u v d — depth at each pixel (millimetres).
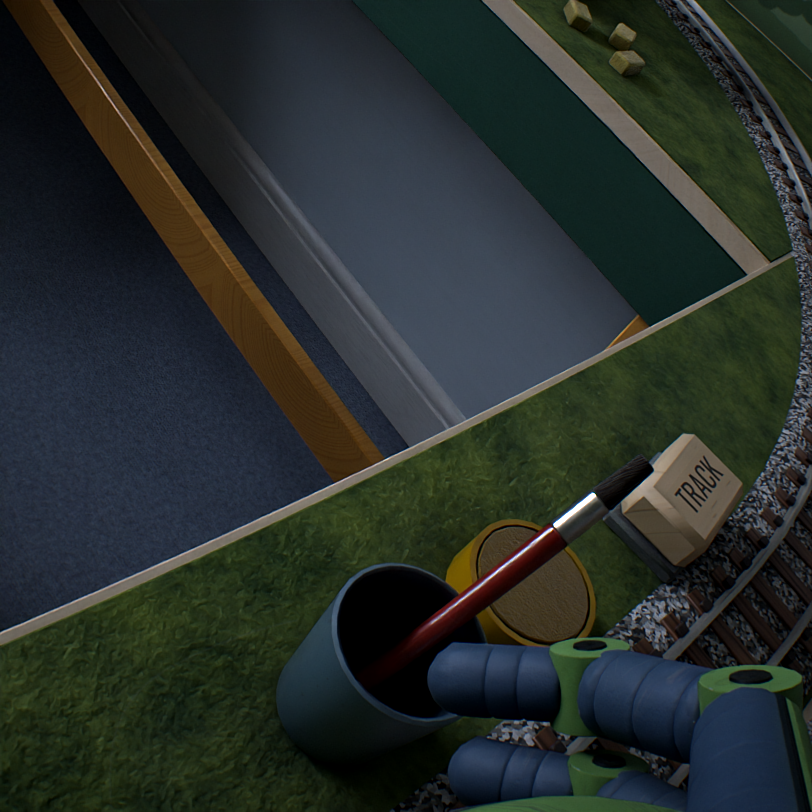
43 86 1814
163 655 300
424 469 407
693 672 149
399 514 384
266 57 1703
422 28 867
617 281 778
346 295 1652
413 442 1599
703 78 887
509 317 1447
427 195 1514
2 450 1269
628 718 152
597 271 1334
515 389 1461
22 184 1619
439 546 382
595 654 166
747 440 525
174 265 1654
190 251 1202
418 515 388
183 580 322
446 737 322
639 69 806
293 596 337
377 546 368
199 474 1390
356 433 1068
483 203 1445
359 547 364
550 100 792
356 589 293
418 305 1563
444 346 1541
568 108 782
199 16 1807
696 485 431
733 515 474
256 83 1731
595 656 165
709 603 413
